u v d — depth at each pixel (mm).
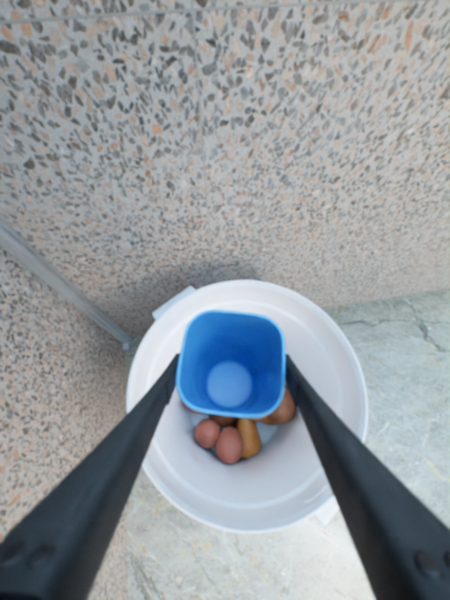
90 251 391
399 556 54
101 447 85
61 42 185
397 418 671
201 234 399
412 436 654
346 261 554
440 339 762
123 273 457
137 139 255
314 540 567
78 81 206
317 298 720
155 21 183
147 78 212
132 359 727
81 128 238
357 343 754
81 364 486
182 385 155
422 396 695
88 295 504
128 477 84
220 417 590
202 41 197
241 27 194
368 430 659
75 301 484
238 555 555
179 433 500
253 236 424
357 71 233
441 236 525
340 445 86
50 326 407
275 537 568
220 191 330
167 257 437
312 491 320
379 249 531
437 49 227
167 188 313
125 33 186
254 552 557
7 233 316
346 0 189
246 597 528
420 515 62
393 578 53
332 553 558
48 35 180
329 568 548
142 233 375
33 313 372
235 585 535
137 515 582
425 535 57
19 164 257
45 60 192
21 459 309
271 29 198
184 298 392
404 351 745
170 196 324
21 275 358
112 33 185
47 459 354
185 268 476
